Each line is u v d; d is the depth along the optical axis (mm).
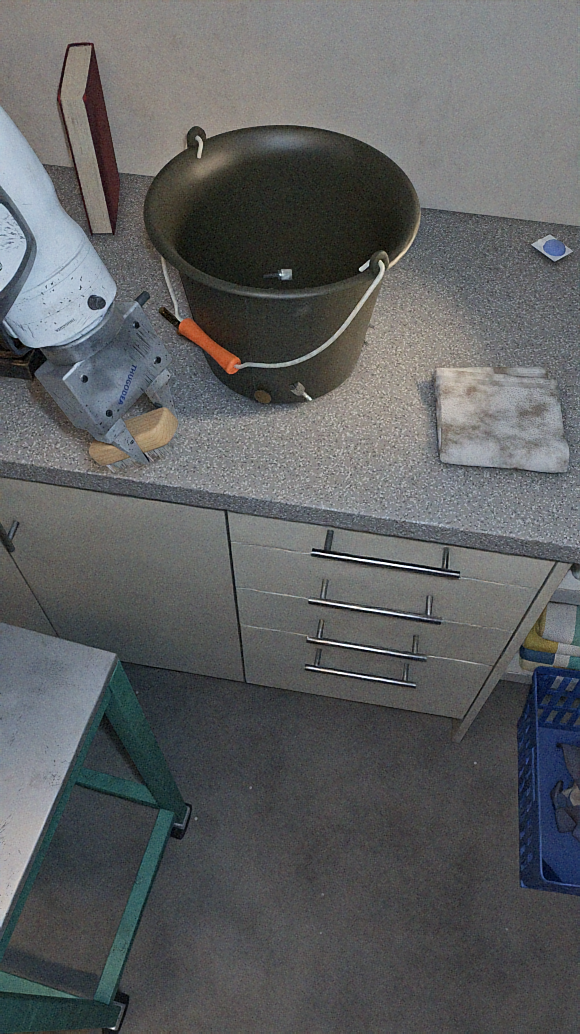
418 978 1478
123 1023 1433
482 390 1041
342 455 1009
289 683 1594
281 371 983
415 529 968
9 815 797
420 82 1126
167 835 1423
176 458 1003
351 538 1087
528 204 1256
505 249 1234
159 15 1109
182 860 1586
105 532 1195
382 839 1612
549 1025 1439
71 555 1280
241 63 1147
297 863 1585
